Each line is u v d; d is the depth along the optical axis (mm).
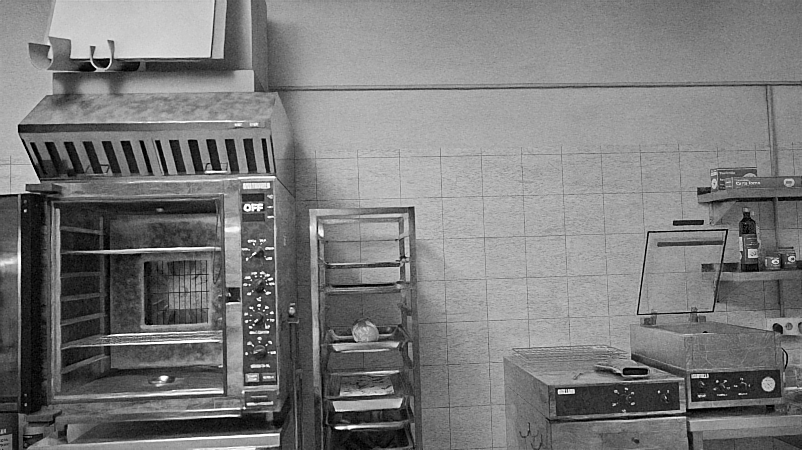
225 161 2154
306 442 2945
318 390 2271
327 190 3016
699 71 3186
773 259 2944
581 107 3131
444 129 3074
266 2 3044
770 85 3210
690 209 3143
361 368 2982
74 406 2114
